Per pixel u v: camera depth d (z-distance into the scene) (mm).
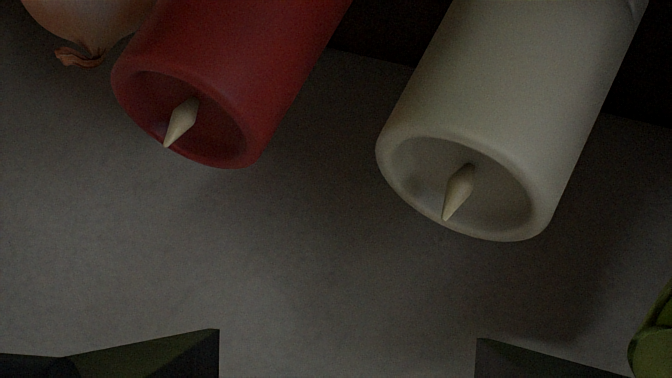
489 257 628
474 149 488
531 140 490
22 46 778
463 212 540
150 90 585
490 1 519
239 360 624
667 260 607
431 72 510
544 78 500
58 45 772
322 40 590
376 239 647
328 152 685
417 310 619
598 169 644
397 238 645
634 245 616
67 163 718
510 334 602
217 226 672
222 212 676
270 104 561
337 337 620
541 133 493
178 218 680
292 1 569
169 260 666
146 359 146
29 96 753
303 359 617
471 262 629
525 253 625
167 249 670
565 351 591
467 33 513
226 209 677
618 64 537
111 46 664
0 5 803
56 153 724
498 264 625
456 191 509
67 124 734
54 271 677
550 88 500
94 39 655
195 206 682
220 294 647
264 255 656
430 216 543
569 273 614
